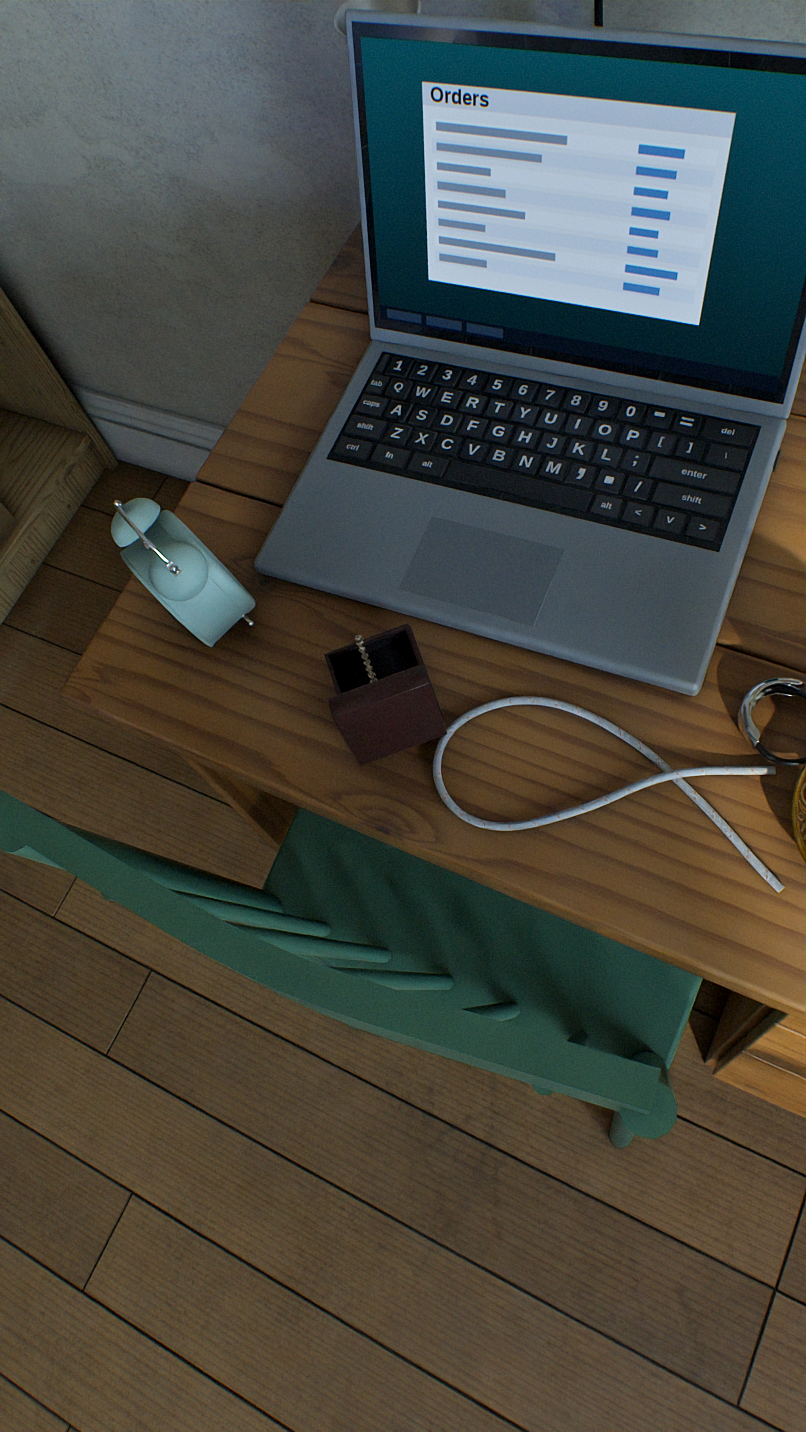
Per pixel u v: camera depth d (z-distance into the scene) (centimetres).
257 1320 119.5
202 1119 130.4
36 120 112.1
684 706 63.1
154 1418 117.0
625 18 73.2
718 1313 111.4
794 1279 111.5
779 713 61.7
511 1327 114.5
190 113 100.9
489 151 64.0
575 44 57.5
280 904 92.1
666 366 69.5
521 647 66.8
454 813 62.4
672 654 62.9
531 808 62.1
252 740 67.6
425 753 64.9
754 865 57.8
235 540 74.8
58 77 104.5
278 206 107.4
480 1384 112.7
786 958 55.8
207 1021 135.6
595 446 70.4
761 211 59.6
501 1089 125.4
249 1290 121.0
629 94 58.1
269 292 121.4
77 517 176.7
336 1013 46.1
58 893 147.4
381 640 66.3
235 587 65.2
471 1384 112.9
